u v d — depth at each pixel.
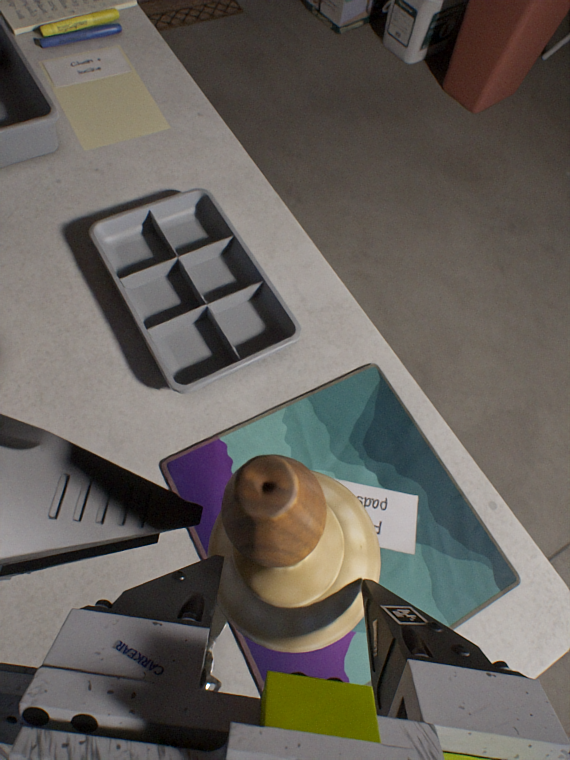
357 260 1.600
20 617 0.440
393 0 1.957
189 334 0.576
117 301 0.589
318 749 0.115
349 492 0.247
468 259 1.650
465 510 0.520
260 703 0.133
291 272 0.633
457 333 1.518
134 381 0.547
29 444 0.112
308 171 1.750
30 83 0.675
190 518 0.143
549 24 1.764
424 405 0.571
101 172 0.673
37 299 0.579
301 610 0.200
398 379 0.582
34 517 0.110
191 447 0.519
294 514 0.100
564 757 0.141
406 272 1.600
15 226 0.620
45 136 0.647
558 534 1.280
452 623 0.471
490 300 1.585
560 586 0.499
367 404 0.561
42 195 0.645
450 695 0.147
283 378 0.568
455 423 1.386
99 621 0.149
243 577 0.189
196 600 0.176
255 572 0.187
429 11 1.886
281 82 1.942
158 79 0.765
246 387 0.558
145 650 0.143
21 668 0.148
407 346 1.479
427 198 1.752
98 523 0.121
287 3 2.174
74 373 0.544
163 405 0.539
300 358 0.581
